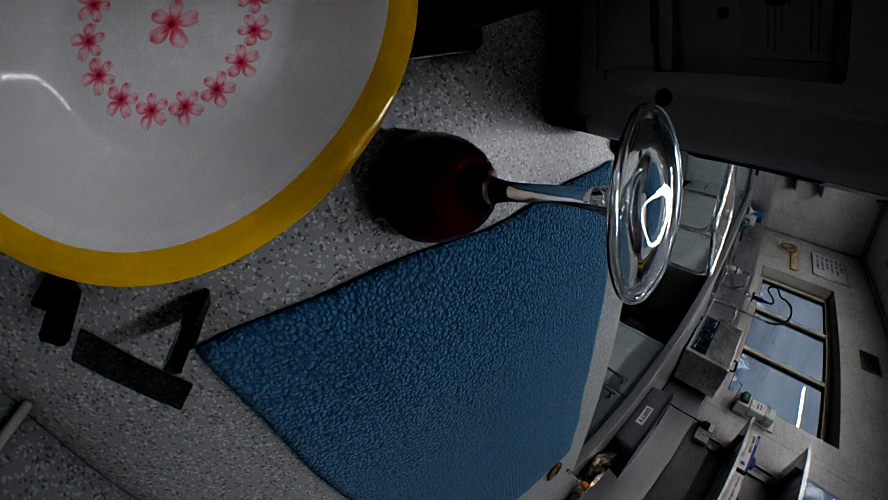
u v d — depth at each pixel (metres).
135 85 0.083
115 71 0.075
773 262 2.190
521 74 0.206
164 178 0.096
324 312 0.173
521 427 0.384
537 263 0.276
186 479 0.145
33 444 0.068
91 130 0.075
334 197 0.162
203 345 0.137
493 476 0.403
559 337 0.349
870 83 0.053
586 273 0.338
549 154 0.247
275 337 0.159
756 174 2.439
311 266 0.166
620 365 1.155
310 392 0.183
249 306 0.151
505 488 0.460
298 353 0.171
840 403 0.858
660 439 1.227
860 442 0.642
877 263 1.367
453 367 0.256
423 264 0.203
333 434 0.204
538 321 0.309
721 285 2.067
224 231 0.097
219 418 0.154
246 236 0.101
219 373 0.144
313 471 0.204
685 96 0.144
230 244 0.098
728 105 0.122
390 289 0.195
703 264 1.627
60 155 0.063
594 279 0.354
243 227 0.100
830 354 1.222
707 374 1.285
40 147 0.056
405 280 0.199
